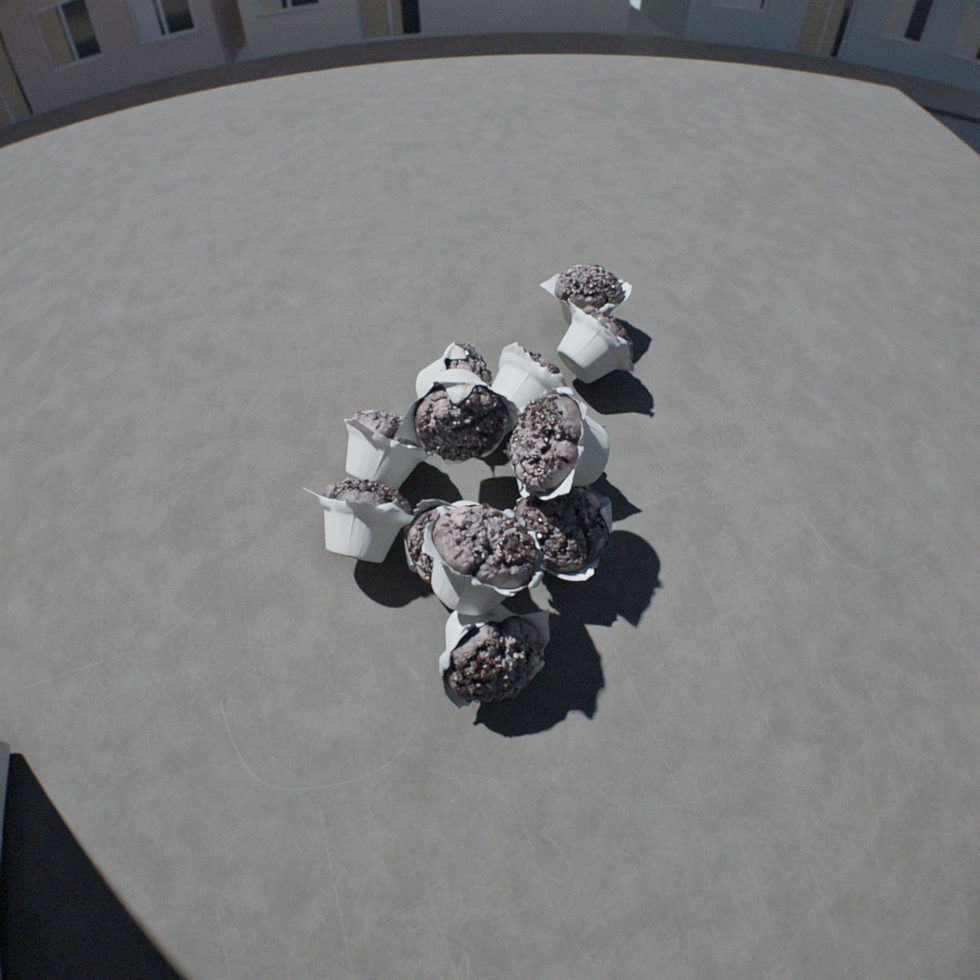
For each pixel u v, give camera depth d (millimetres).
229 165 1113
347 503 537
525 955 419
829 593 598
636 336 807
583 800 491
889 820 465
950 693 530
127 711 522
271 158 1119
